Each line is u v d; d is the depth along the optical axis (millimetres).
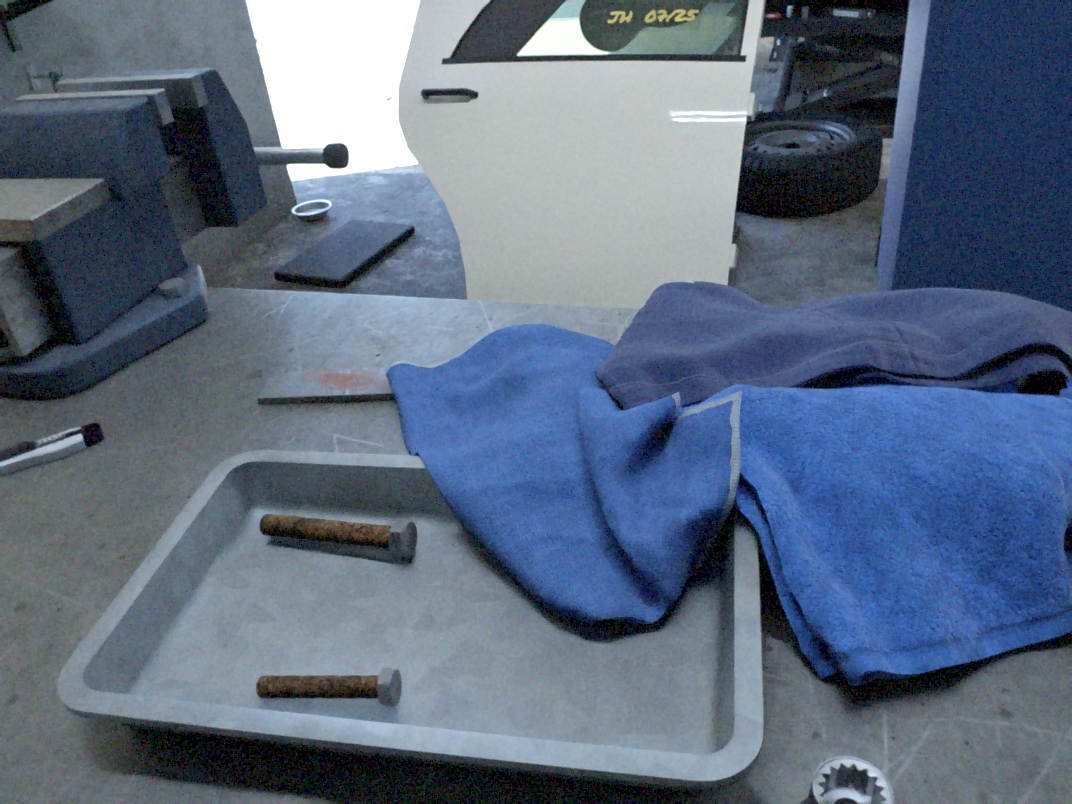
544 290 2384
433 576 392
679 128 2220
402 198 3443
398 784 308
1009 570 330
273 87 5311
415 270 2859
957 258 1722
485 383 489
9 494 477
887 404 372
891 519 341
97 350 566
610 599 350
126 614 350
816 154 2828
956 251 1715
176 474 478
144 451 500
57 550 433
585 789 300
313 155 724
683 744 309
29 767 328
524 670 343
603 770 272
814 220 2888
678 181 2222
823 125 3146
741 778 297
